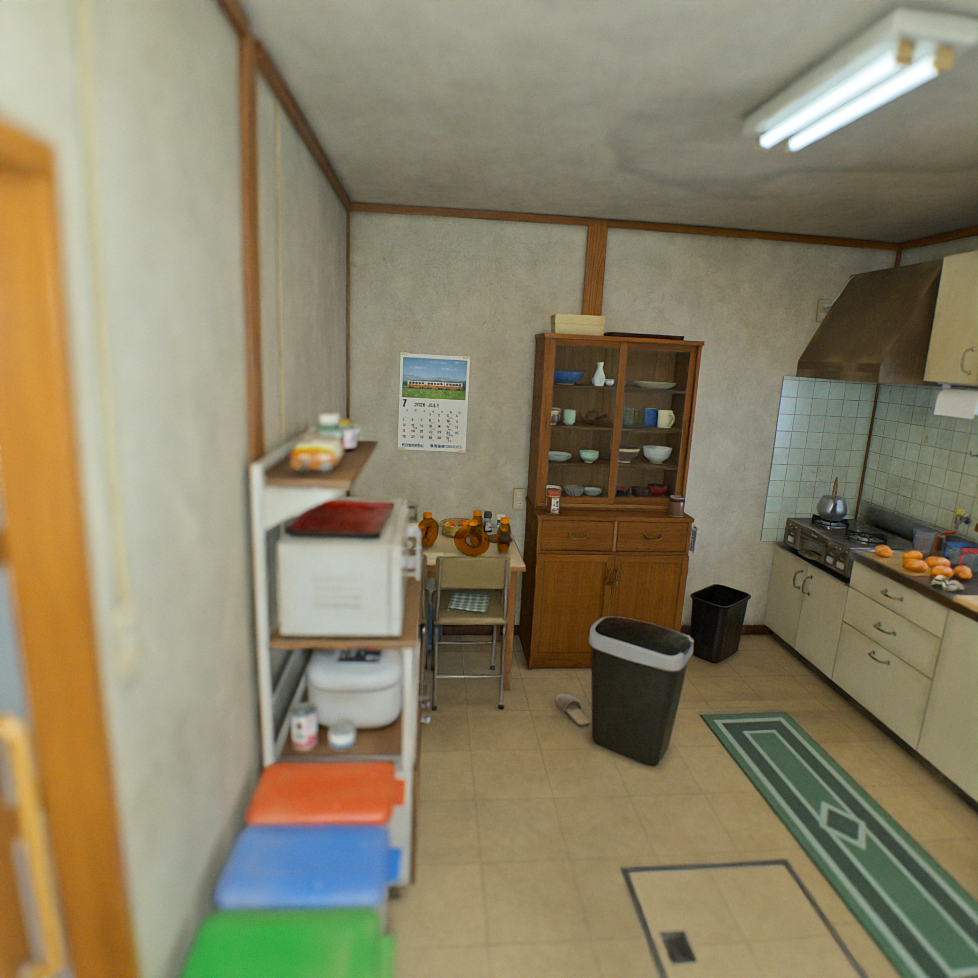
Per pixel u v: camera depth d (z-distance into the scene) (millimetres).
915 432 3607
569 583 3517
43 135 776
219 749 1534
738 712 3262
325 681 2016
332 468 1872
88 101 858
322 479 1765
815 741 3014
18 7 712
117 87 953
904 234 3485
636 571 3536
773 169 2489
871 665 3118
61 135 815
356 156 2591
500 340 3673
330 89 1916
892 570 2960
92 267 904
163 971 1198
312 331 2588
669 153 2373
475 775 2686
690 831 2405
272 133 1864
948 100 1743
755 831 2414
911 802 2599
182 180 1220
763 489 4018
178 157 1196
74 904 1002
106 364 940
